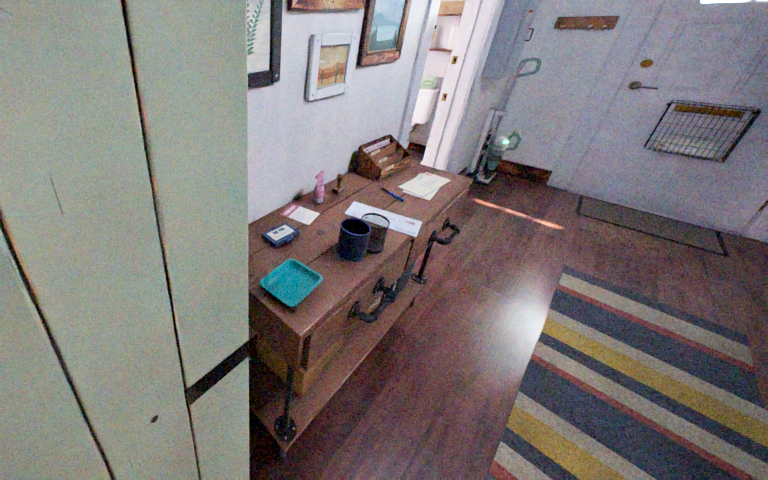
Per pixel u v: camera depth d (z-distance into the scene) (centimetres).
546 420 124.2
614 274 192.6
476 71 219.5
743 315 164.6
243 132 28.3
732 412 125.0
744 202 217.9
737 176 216.7
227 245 32.2
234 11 23.5
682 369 140.5
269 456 116.5
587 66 254.9
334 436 121.6
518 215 251.7
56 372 24.0
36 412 24.0
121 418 30.6
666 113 232.0
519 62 285.7
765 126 203.7
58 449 26.7
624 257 205.7
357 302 87.9
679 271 193.4
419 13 142.1
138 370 29.9
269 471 112.6
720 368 140.4
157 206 25.2
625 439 118.1
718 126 216.9
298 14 94.3
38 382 23.2
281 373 119.3
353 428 123.8
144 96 21.2
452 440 119.4
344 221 95.2
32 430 24.3
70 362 24.6
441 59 332.1
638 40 231.1
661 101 232.1
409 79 158.2
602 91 251.7
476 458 114.4
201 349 35.4
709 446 115.5
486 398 132.2
